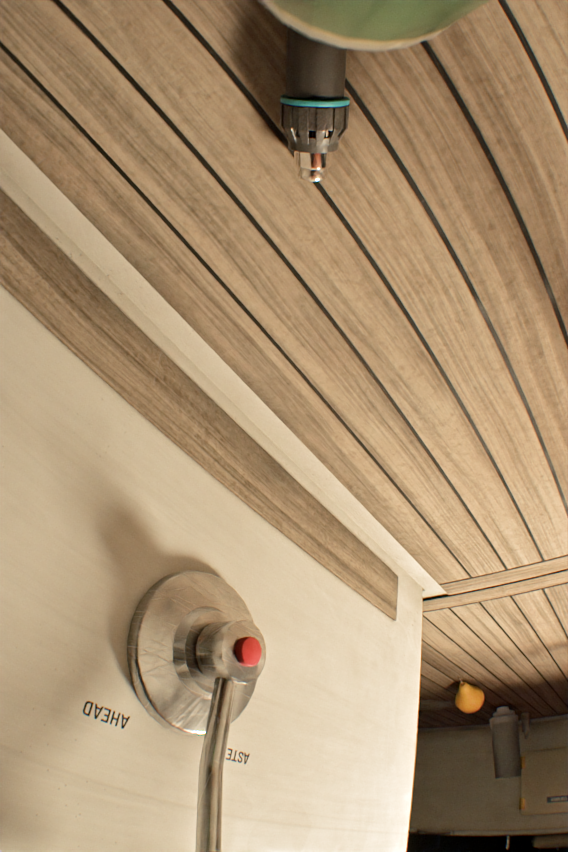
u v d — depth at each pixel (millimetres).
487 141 243
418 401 406
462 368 372
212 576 347
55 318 307
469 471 462
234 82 242
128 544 306
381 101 238
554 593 634
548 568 581
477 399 393
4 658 210
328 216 300
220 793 230
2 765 183
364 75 228
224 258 335
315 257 324
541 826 1152
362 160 268
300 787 343
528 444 421
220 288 355
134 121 264
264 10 206
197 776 274
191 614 310
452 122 239
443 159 257
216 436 411
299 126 225
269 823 301
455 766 1498
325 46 195
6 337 275
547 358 349
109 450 319
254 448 449
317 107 219
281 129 260
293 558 448
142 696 265
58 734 215
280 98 226
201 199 303
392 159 264
